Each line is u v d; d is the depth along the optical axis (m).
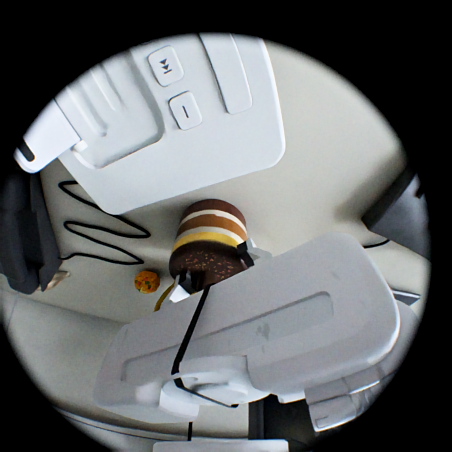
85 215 0.248
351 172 0.177
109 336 0.529
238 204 0.219
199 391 0.091
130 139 0.091
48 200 0.231
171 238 0.270
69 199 0.229
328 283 0.089
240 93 0.070
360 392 0.063
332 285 0.087
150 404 0.094
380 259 0.268
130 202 0.116
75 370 0.451
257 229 0.245
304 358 0.073
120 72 0.068
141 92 0.075
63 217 0.253
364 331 0.066
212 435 0.436
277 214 0.225
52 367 0.436
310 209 0.215
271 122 0.078
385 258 0.265
